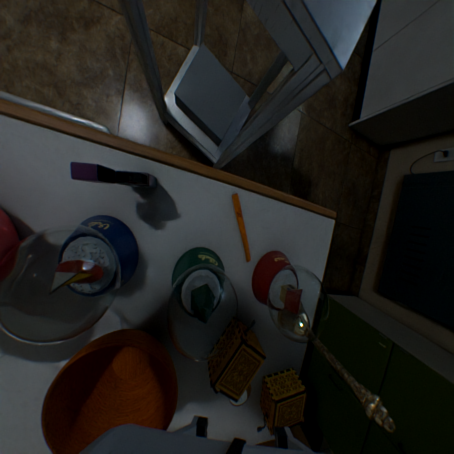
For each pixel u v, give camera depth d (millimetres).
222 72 745
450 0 803
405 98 954
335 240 1432
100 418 157
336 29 173
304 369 1477
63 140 144
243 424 251
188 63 786
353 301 1342
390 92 1041
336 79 1236
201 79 722
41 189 143
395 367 851
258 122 365
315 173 1277
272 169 1158
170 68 891
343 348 1139
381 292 1238
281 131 1144
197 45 787
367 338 1004
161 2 838
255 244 218
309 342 1474
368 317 1111
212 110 753
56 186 146
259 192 210
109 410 164
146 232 176
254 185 207
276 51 1063
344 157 1352
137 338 141
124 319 179
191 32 900
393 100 1018
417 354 816
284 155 1174
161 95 667
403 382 810
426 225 1042
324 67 198
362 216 1507
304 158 1229
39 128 137
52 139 141
